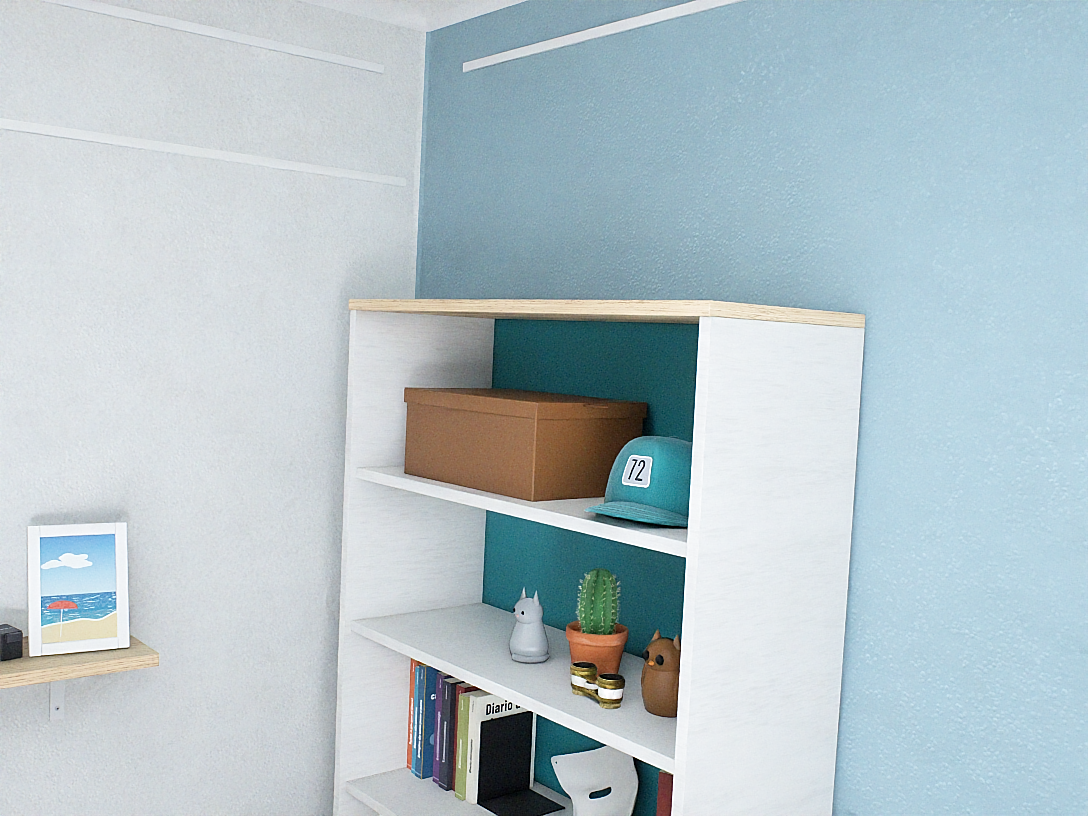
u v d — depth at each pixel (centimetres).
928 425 139.9
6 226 177.5
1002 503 132.4
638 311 134.6
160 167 192.7
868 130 146.3
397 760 198.3
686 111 171.0
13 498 181.4
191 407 199.7
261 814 214.8
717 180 166.3
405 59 222.2
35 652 172.8
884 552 144.8
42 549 175.7
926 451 140.1
